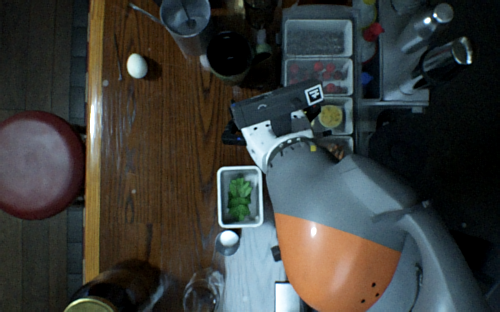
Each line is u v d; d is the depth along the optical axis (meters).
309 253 0.376
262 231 0.818
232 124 0.600
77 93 1.871
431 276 0.352
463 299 0.334
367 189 0.369
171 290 0.813
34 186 1.093
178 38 0.730
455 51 0.721
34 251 1.838
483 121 1.860
